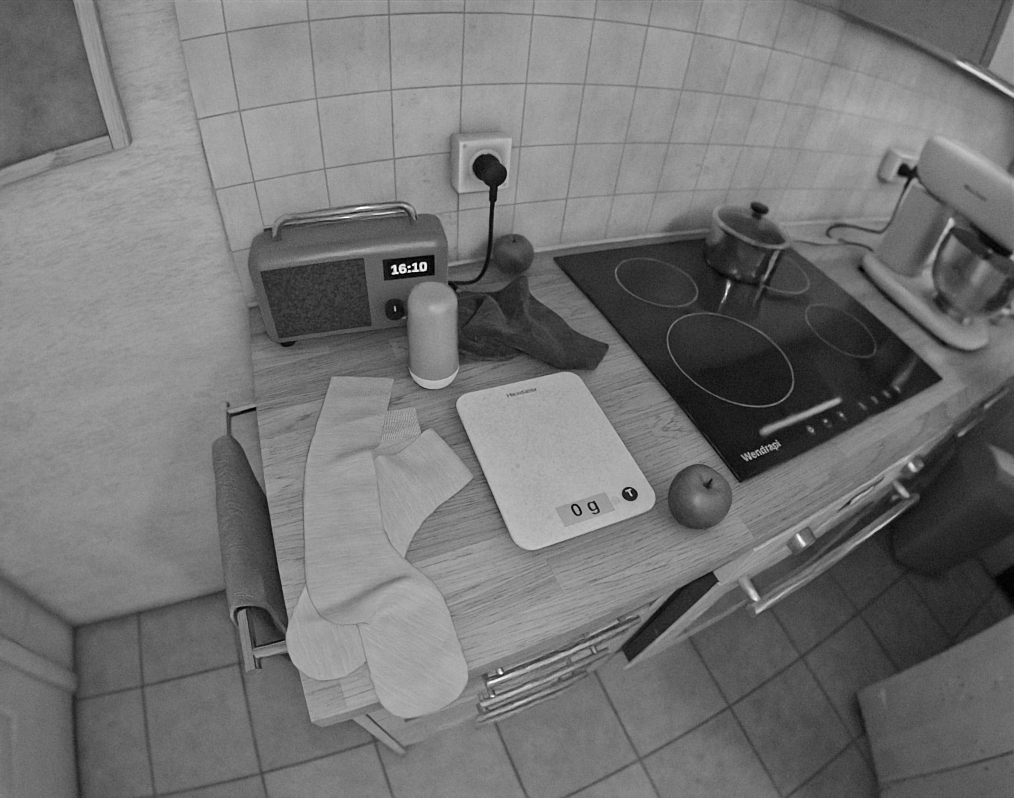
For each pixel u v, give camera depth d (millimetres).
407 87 601
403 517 517
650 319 768
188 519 1049
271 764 1022
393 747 933
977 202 706
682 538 520
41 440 736
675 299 813
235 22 459
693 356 716
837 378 711
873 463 604
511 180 768
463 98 640
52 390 686
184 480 960
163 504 982
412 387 647
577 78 673
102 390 733
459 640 437
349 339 703
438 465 558
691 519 491
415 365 613
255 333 702
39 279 561
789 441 615
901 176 1051
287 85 539
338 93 573
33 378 654
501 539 510
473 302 732
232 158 576
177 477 946
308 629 429
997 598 1353
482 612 457
